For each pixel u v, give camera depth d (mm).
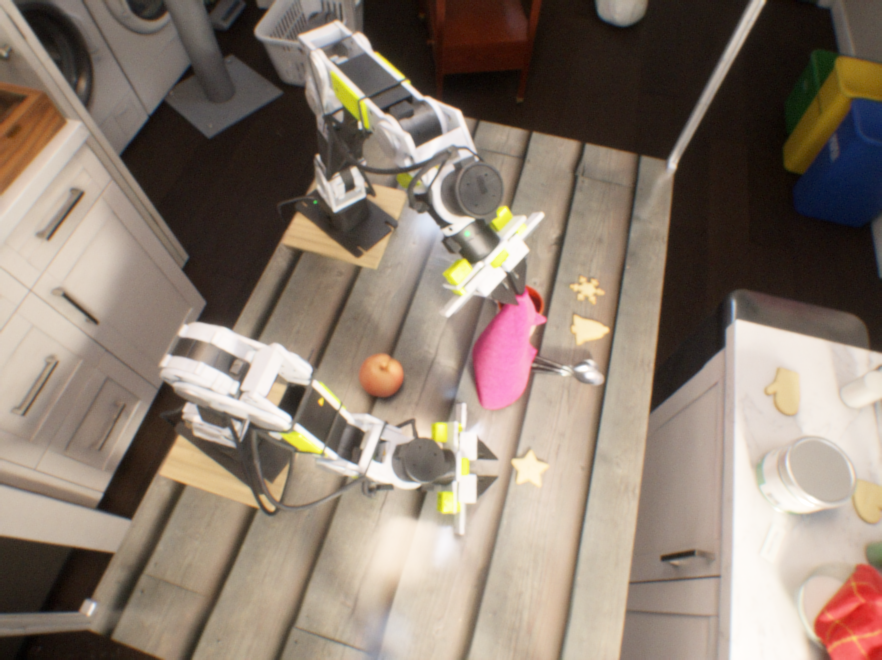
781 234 2176
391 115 599
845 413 845
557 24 2844
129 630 777
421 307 1048
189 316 1779
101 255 1335
